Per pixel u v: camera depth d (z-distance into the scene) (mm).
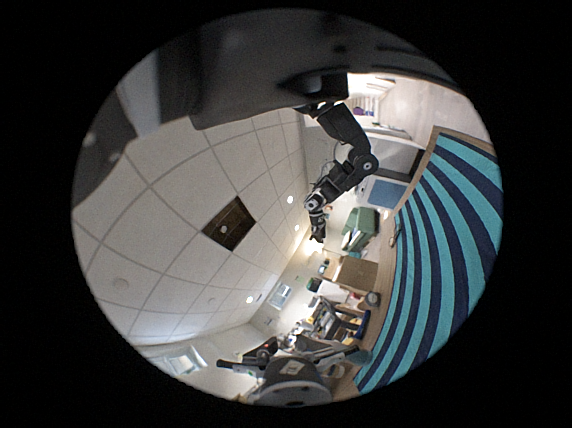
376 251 1777
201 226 866
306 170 2709
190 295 741
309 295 2575
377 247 1805
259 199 1517
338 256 3301
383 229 555
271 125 1244
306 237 4123
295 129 1756
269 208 1778
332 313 411
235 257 1349
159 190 487
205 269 942
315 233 379
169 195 564
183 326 529
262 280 2213
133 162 269
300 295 2623
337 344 144
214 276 1059
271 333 1784
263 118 1086
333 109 133
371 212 2363
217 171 882
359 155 190
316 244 3522
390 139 932
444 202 129
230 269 1295
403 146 836
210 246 984
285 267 3393
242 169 1126
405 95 640
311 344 73
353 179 232
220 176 926
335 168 268
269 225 1912
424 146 659
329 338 262
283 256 2930
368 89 1571
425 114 434
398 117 1173
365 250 2403
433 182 178
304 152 2335
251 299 1974
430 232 169
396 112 1190
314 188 340
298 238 3676
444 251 97
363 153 184
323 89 79
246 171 1183
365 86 1463
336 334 530
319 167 2475
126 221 284
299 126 1839
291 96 60
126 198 275
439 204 149
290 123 1571
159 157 421
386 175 1100
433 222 165
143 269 363
